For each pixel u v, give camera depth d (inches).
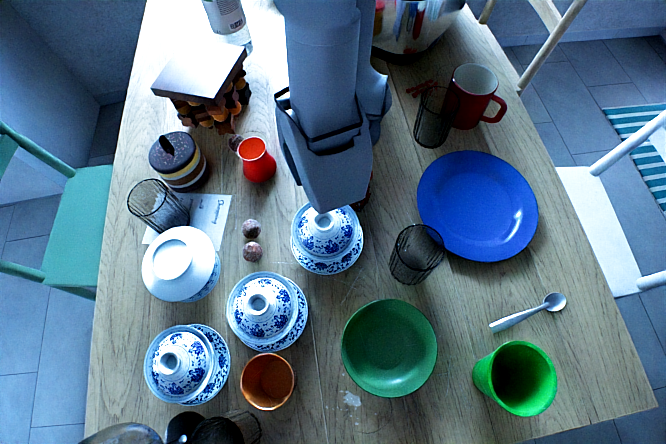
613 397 17.11
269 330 16.84
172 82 21.71
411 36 24.09
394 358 18.48
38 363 46.74
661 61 66.44
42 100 51.26
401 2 21.78
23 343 48.02
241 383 15.73
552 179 22.88
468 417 17.25
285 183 23.65
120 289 21.05
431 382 18.10
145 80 28.82
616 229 32.92
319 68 10.84
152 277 17.80
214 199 23.39
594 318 18.91
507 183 22.26
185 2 33.47
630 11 63.70
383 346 18.78
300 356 19.02
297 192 23.32
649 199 53.12
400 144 24.56
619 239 32.46
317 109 12.17
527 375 15.93
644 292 46.90
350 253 20.82
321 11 9.18
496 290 19.97
